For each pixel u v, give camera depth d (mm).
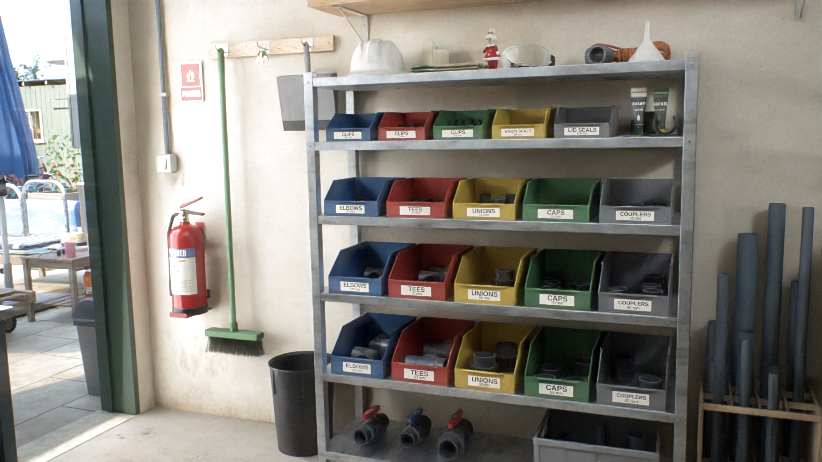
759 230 2420
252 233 3149
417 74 2392
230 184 3157
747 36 2357
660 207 2180
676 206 2505
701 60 2416
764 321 2378
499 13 2638
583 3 2528
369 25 2827
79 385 3790
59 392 3692
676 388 2221
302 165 3016
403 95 2814
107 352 3356
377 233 2932
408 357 2603
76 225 8849
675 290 2543
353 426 2940
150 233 3352
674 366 2578
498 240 2752
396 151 2855
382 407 3029
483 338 2789
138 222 3335
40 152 14347
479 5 2660
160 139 3261
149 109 3261
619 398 2300
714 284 2493
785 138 2356
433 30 2736
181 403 3418
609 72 2172
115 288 3302
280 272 3124
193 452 2960
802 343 2256
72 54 3329
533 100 2635
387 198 2598
